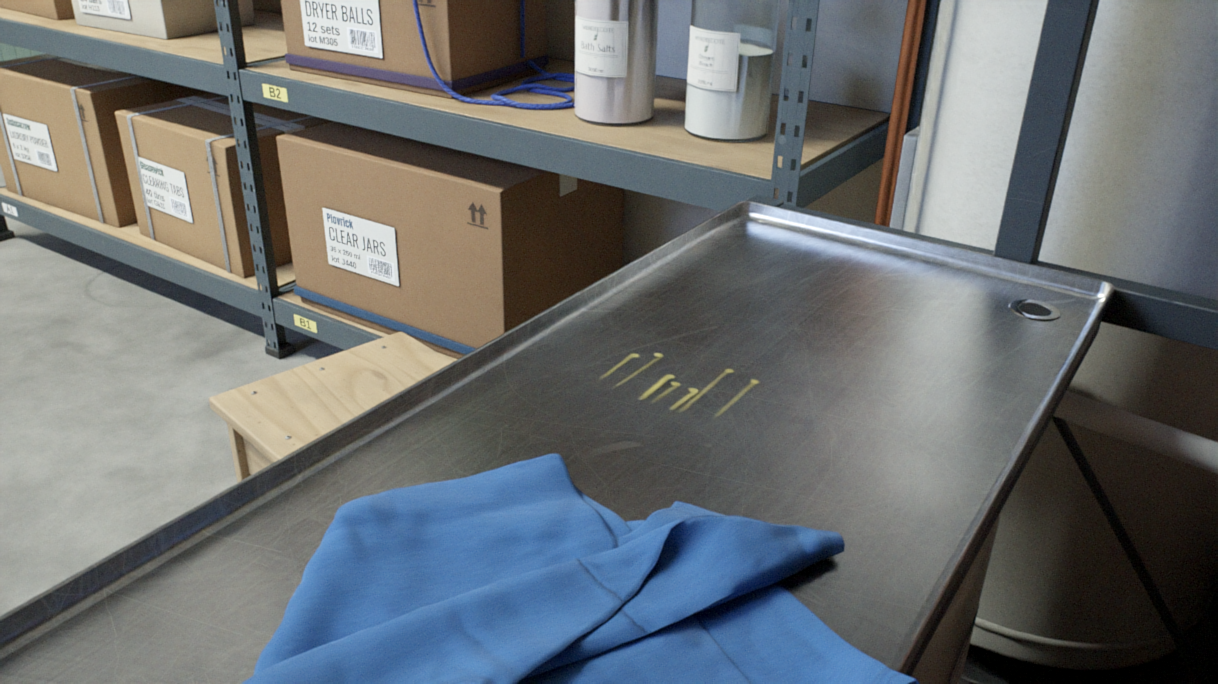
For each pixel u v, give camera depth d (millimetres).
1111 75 892
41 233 2516
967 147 1026
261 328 2069
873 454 631
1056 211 963
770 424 661
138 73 1867
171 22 1906
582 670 453
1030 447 675
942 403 691
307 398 1311
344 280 1775
